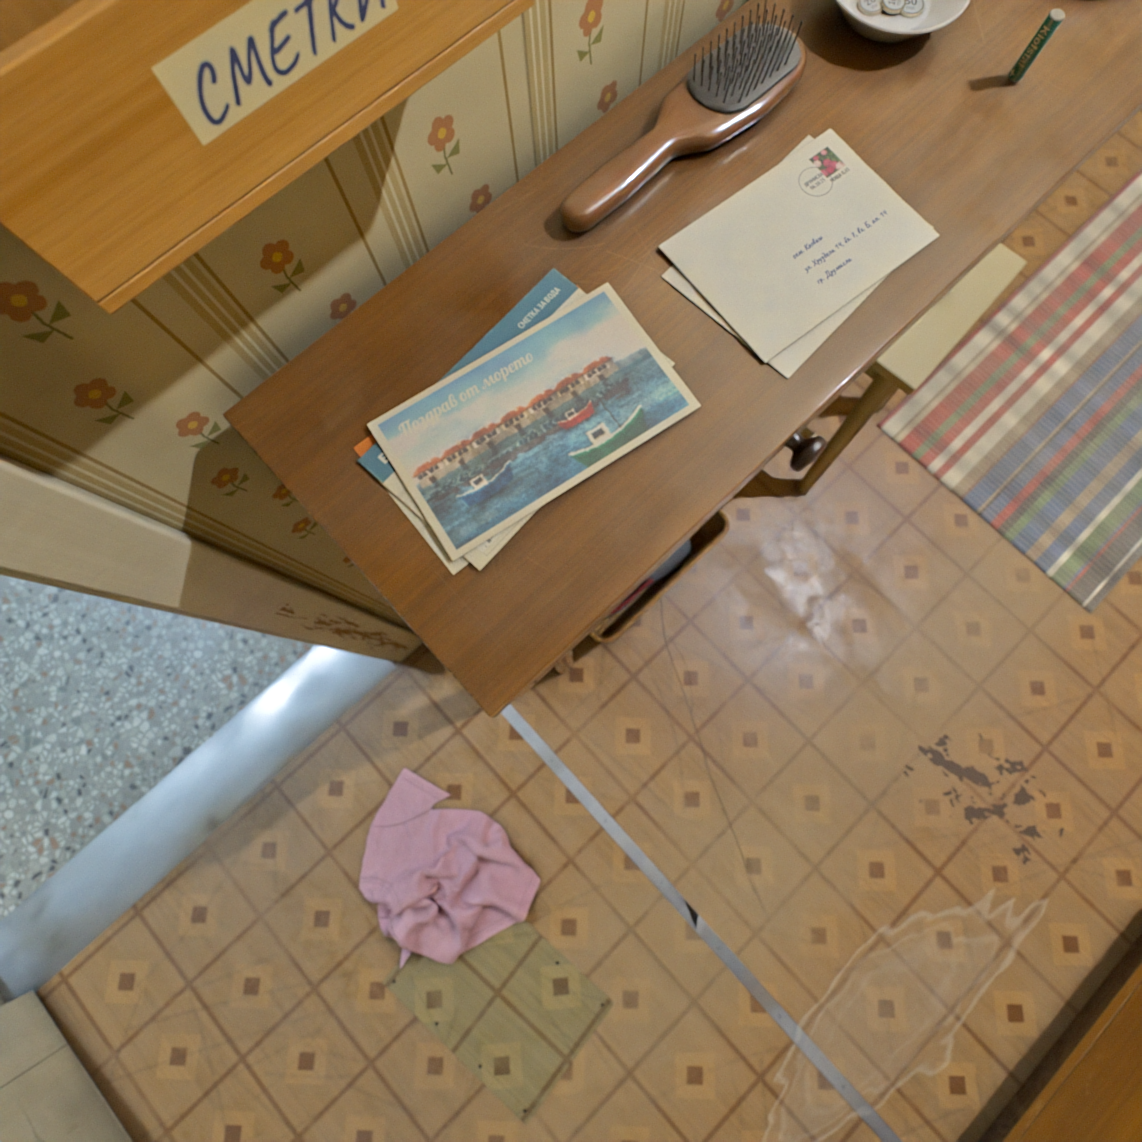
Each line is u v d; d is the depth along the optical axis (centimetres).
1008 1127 101.5
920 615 122.8
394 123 36.3
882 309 42.0
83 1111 100.9
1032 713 118.6
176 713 119.7
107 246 24.3
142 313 33.8
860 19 44.4
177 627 123.3
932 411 132.0
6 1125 91.5
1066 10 47.6
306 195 35.6
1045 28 42.4
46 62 19.2
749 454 39.8
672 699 119.6
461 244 43.4
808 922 110.9
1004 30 47.2
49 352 31.9
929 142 45.0
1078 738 117.5
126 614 123.9
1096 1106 89.9
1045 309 137.2
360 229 40.1
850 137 45.1
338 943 110.7
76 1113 99.9
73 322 31.6
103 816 115.6
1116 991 105.4
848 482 129.0
